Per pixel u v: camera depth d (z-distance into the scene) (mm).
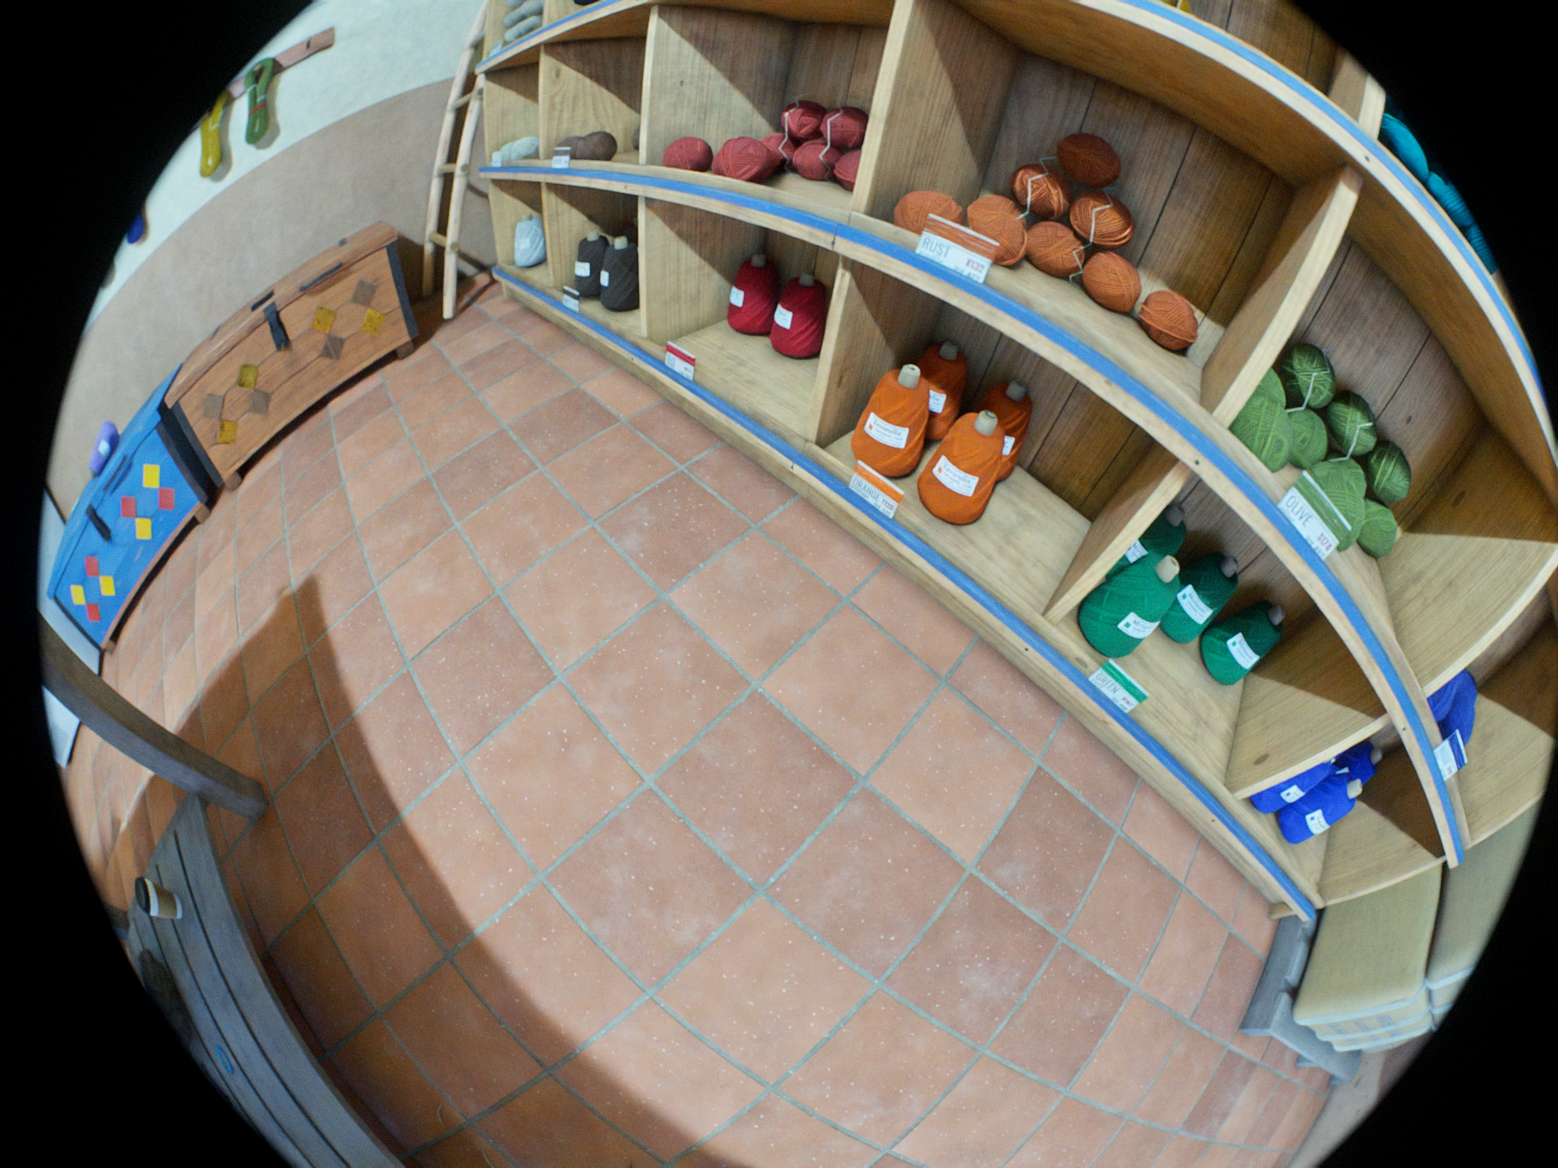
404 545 789
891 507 768
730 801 659
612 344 996
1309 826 475
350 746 564
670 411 1084
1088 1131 352
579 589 803
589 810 616
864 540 934
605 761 659
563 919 522
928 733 755
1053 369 757
